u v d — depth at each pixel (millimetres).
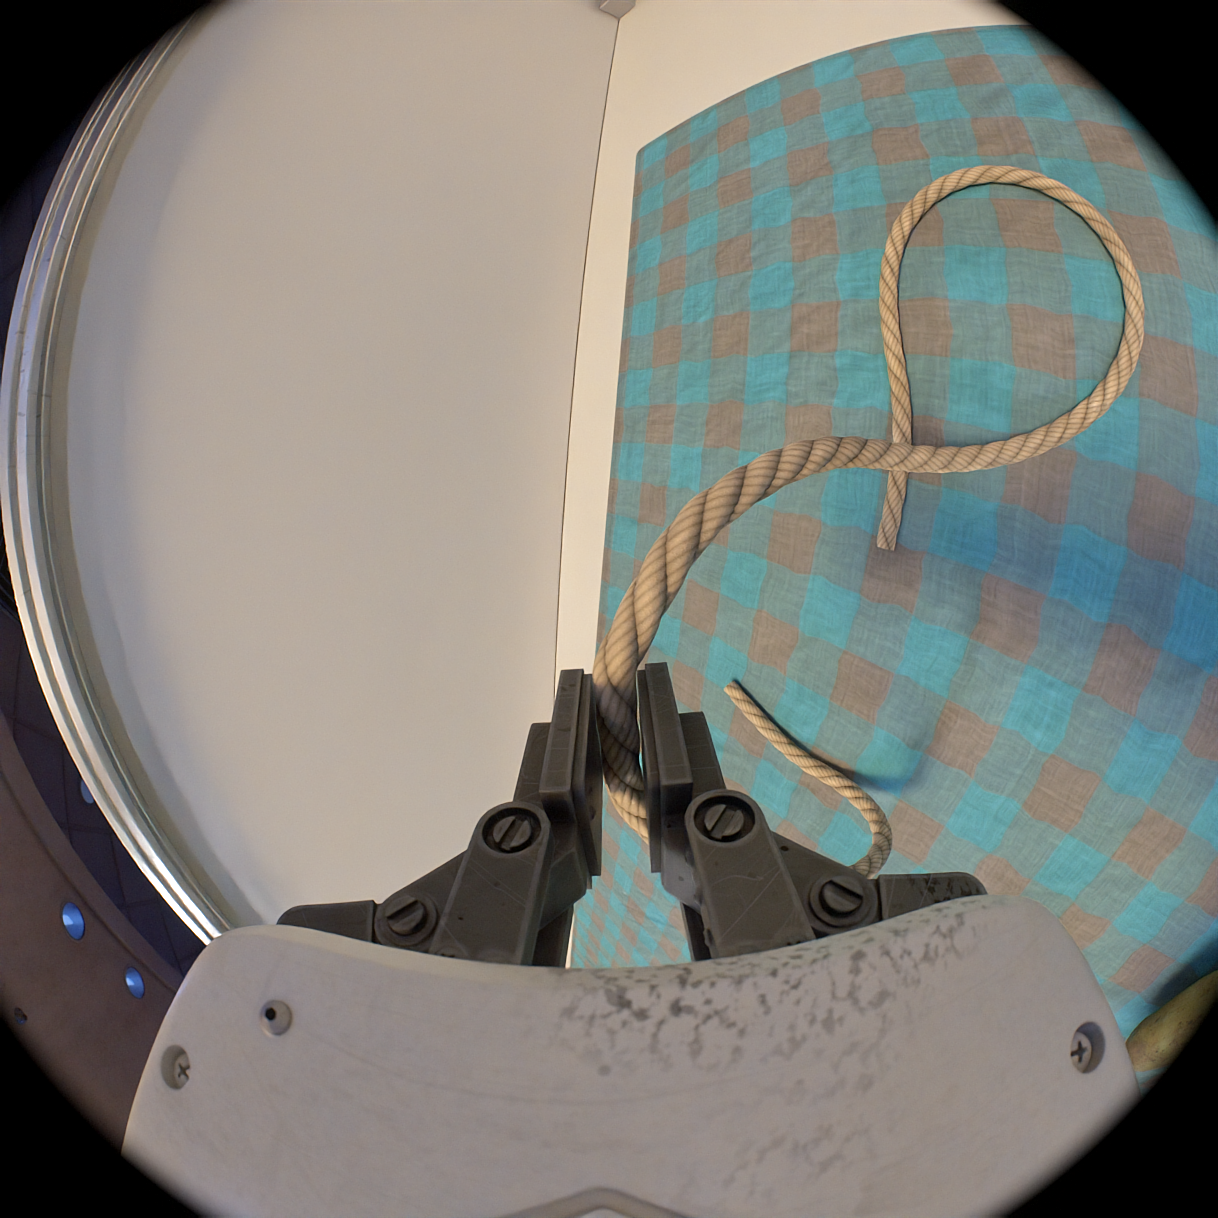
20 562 111
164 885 237
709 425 265
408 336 293
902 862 177
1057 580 111
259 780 329
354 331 266
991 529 135
